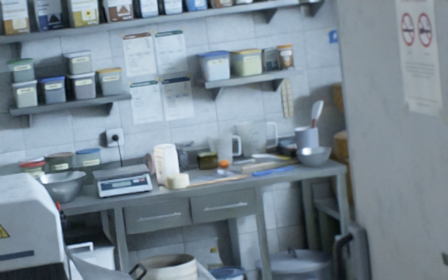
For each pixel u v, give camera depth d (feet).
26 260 13.123
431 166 8.601
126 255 17.902
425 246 8.942
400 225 9.393
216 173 18.564
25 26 19.130
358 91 9.902
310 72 20.218
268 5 19.081
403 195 9.232
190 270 18.600
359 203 10.293
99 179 18.152
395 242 9.560
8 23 19.106
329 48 20.214
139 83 19.839
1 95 19.561
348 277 18.423
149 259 19.303
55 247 13.149
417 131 8.764
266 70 19.766
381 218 9.800
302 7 20.068
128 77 19.809
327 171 18.061
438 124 8.368
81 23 18.791
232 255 20.413
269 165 18.585
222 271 19.545
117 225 17.830
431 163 8.593
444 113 8.239
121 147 19.932
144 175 18.272
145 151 19.995
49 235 13.125
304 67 20.194
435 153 8.495
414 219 9.080
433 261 8.832
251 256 20.456
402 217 9.323
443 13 8.024
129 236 20.127
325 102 20.314
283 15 20.041
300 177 18.015
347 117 10.267
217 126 20.115
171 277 18.449
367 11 9.431
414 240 9.145
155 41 19.793
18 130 19.666
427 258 8.939
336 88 19.498
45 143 19.752
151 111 19.922
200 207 17.902
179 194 17.794
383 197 9.679
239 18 19.946
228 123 20.130
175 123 20.008
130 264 20.187
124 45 19.731
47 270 13.184
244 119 20.159
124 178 18.235
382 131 9.480
